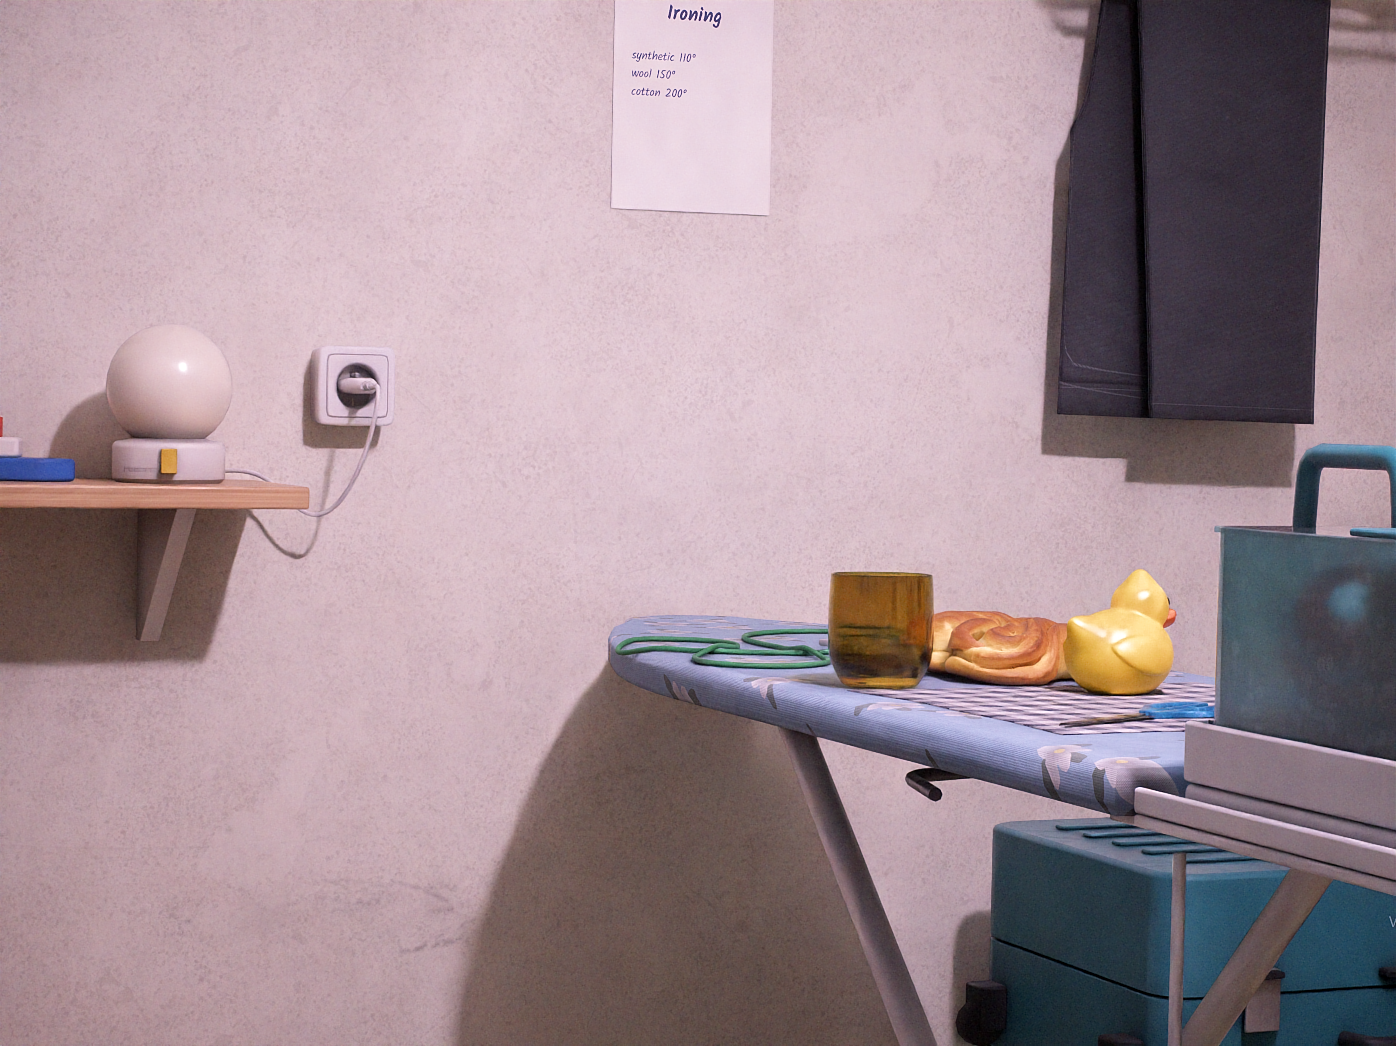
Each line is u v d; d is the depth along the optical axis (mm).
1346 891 2756
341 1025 2901
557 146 2944
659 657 2513
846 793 3096
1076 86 3160
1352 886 2758
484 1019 2957
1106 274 3104
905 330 3097
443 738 2927
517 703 2955
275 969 2874
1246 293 3123
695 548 3019
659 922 3023
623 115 2966
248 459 2841
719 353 3019
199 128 2808
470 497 2926
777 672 2373
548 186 2942
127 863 2815
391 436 2893
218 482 2689
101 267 2780
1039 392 3160
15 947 2779
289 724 2868
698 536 3020
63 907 2794
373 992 2912
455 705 2930
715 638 2702
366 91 2868
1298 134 3138
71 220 2767
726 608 3035
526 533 2950
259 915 2865
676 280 2998
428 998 2934
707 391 3016
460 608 2928
